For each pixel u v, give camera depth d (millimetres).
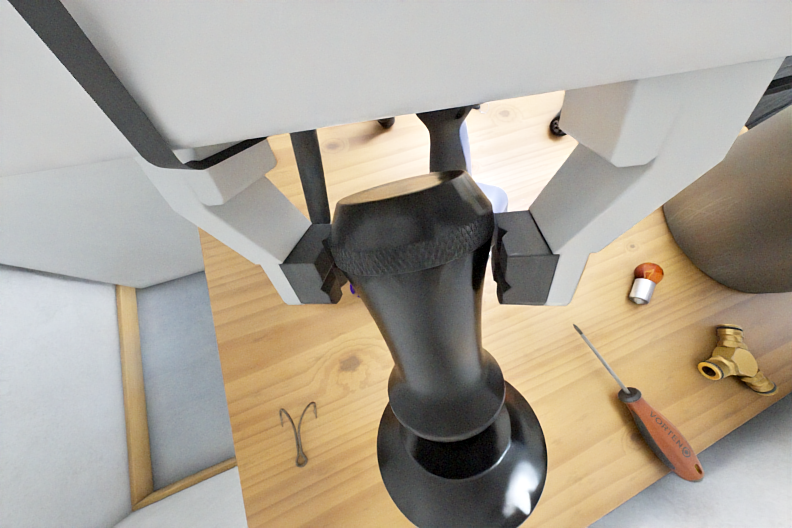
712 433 237
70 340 661
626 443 227
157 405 798
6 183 399
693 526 198
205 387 826
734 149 251
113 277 761
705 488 221
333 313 232
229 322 221
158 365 830
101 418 675
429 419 70
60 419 592
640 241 292
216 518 481
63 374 624
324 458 199
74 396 632
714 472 231
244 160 55
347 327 230
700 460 247
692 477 205
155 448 766
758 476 215
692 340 263
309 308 232
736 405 248
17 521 484
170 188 50
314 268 61
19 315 578
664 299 274
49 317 632
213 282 229
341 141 289
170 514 574
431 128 139
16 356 552
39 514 514
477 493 72
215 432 794
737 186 237
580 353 246
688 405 243
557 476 213
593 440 224
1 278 568
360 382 218
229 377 209
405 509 75
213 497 578
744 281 266
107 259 670
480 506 70
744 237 240
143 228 607
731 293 285
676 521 205
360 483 197
